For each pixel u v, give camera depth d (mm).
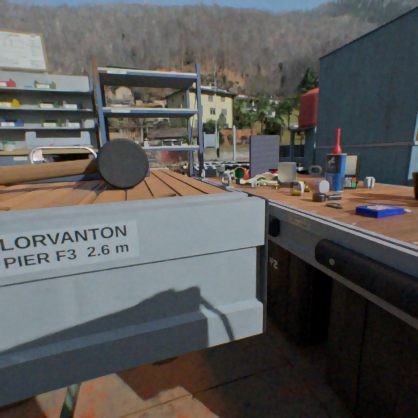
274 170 1473
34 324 180
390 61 1375
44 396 850
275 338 1070
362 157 1594
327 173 1146
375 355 601
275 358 967
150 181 385
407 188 1139
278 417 756
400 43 1321
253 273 229
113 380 896
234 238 208
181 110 2518
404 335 524
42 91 2470
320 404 789
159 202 215
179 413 776
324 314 918
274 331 1111
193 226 194
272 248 1018
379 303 503
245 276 227
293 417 755
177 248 194
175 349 212
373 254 505
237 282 226
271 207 869
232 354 992
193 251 199
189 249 197
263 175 1480
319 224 647
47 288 178
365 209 694
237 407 788
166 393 840
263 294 229
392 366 563
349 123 1663
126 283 195
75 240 170
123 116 2766
